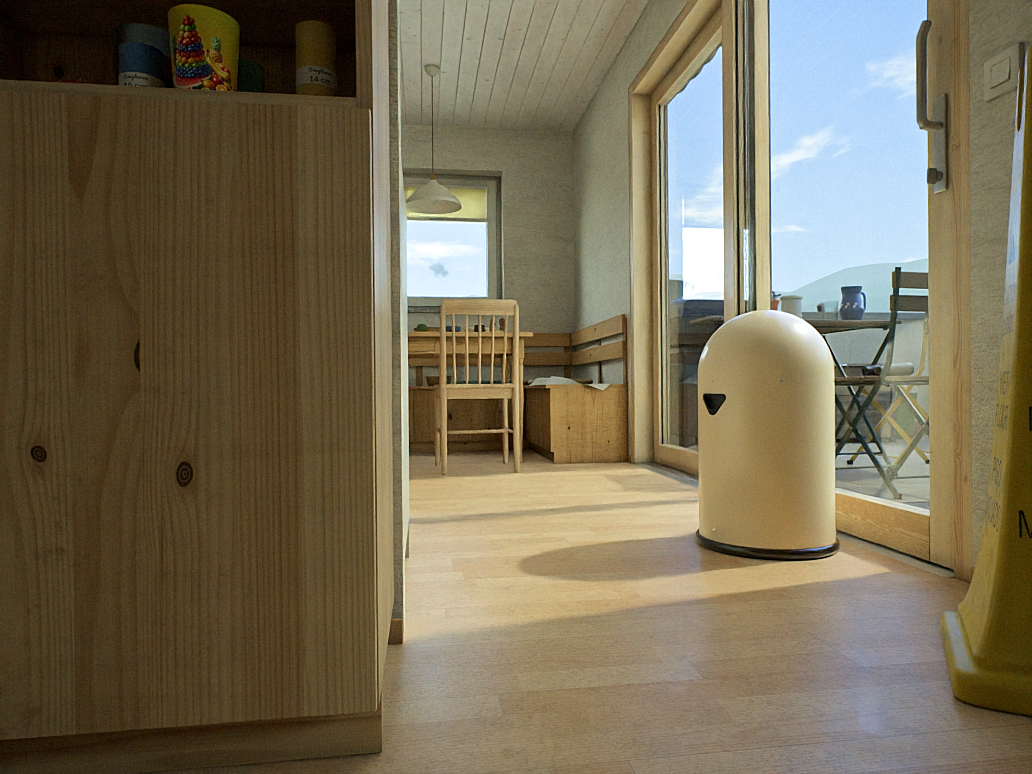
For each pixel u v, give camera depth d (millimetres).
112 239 695
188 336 706
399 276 1152
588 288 4762
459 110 4774
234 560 714
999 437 1014
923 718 874
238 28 830
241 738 777
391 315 1151
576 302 5137
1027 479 925
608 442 3847
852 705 911
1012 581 922
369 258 733
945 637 1058
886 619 1243
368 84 751
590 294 4707
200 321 708
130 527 699
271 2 972
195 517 708
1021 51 1310
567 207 5191
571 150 5194
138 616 700
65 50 1058
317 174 724
